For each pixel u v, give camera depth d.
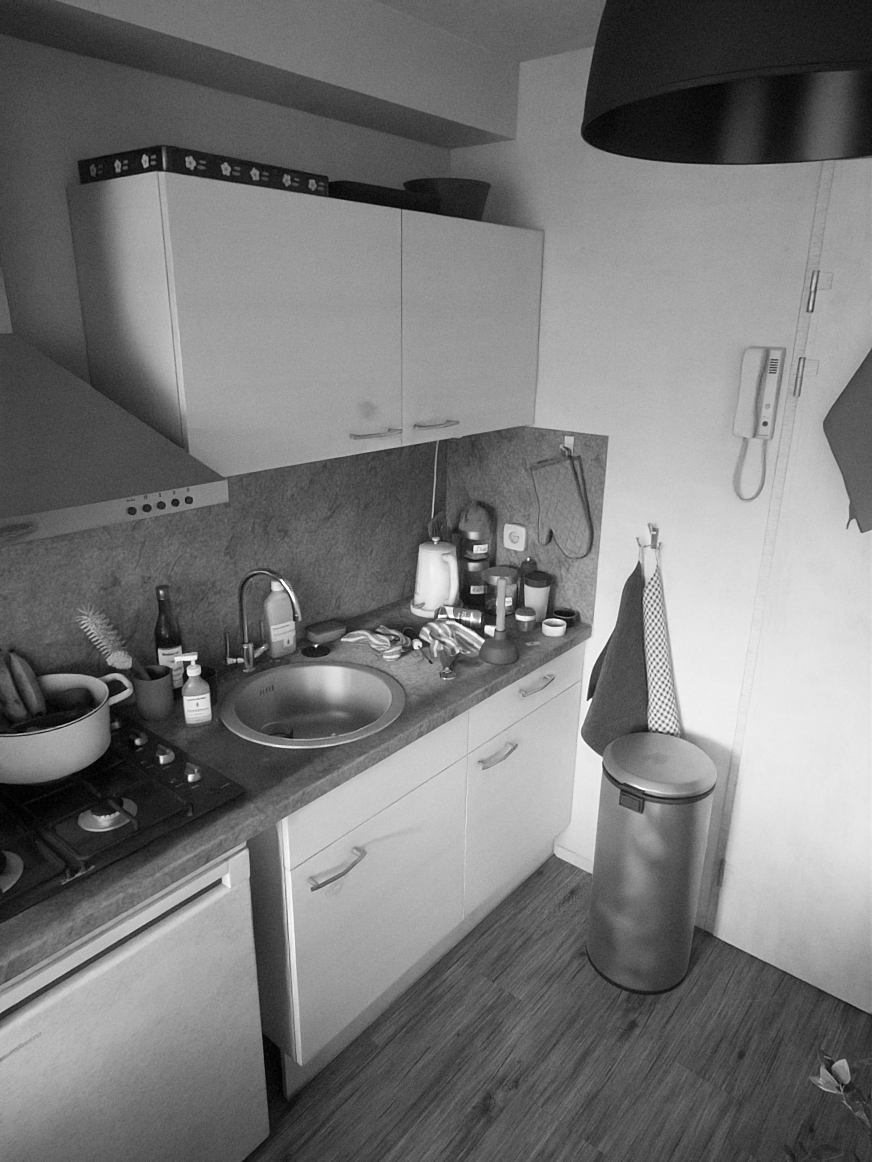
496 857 2.302
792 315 1.848
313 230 1.590
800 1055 2.010
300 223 1.562
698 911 2.423
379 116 1.953
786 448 1.922
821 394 1.832
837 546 1.890
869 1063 1.242
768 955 2.281
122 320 1.516
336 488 2.263
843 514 1.864
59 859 1.312
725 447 2.024
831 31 0.501
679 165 1.929
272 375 1.590
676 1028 2.081
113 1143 1.403
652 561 2.235
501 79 2.088
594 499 2.302
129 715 1.838
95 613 1.670
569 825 2.675
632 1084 1.928
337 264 1.657
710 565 2.127
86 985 1.285
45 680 1.671
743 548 2.058
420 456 2.519
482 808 2.175
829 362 1.805
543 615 2.427
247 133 1.808
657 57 0.562
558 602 2.474
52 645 1.709
